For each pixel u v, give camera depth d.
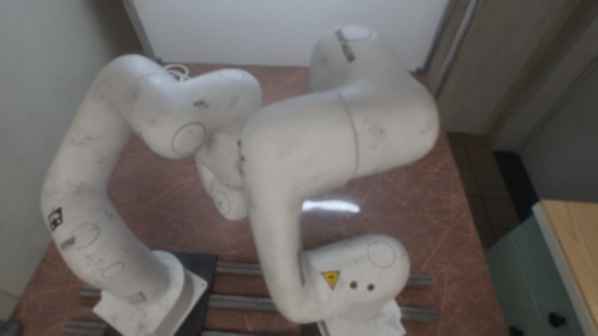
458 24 1.490
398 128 0.241
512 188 1.830
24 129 0.829
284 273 0.290
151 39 1.036
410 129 0.243
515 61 1.619
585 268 0.651
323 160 0.233
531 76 1.672
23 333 0.584
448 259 0.668
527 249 0.821
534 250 0.795
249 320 0.598
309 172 0.235
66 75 0.961
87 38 1.039
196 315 0.580
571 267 0.656
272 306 0.594
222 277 0.648
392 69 0.263
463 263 0.663
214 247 0.688
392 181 0.792
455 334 0.581
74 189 0.419
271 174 0.231
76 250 0.369
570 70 1.501
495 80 1.722
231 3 0.923
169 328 0.542
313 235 0.704
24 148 0.833
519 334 0.816
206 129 0.365
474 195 1.802
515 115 1.789
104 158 0.439
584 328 0.613
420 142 0.251
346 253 0.363
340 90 0.254
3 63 0.760
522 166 1.927
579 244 0.684
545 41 1.540
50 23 0.889
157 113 0.329
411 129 0.243
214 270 0.635
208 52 1.063
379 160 0.249
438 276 0.647
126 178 0.801
